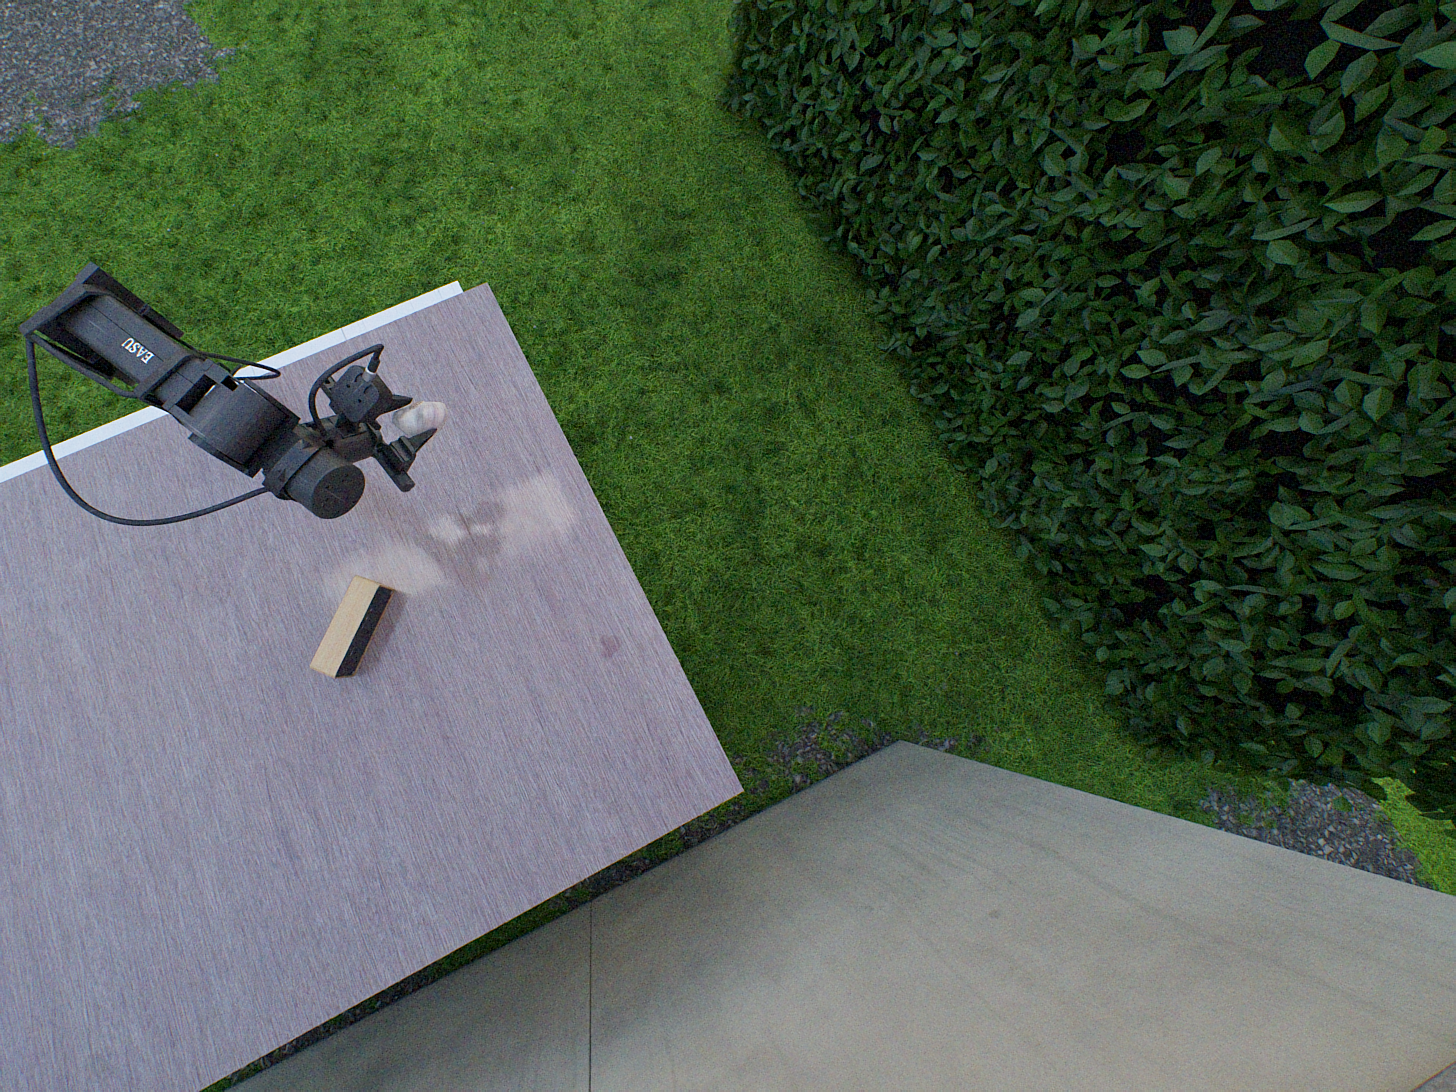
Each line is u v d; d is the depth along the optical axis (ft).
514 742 2.871
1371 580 3.373
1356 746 3.582
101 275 1.858
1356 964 1.744
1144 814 2.780
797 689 5.179
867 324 6.096
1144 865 2.479
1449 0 2.211
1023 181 4.092
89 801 2.794
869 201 5.389
